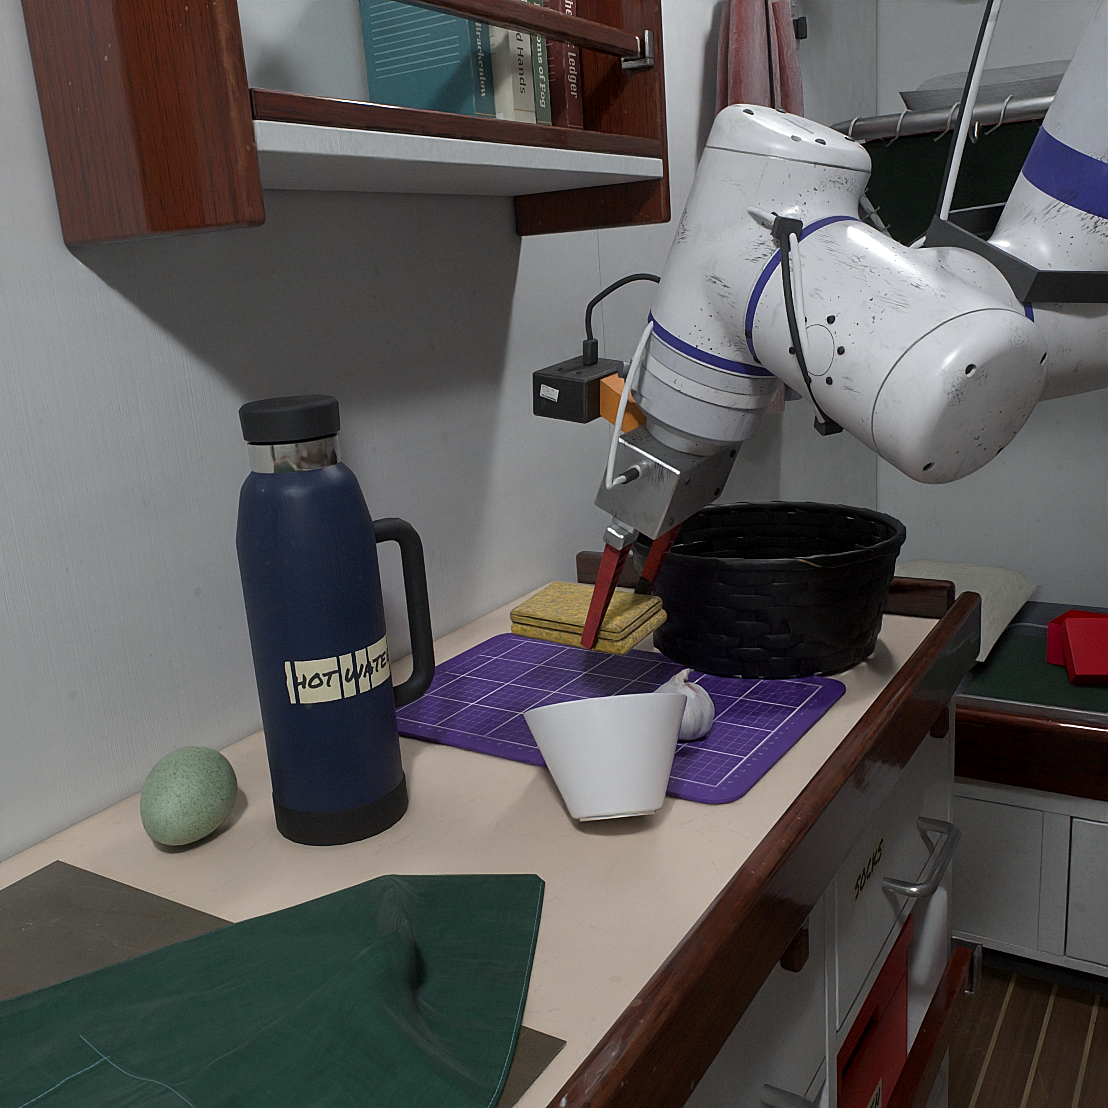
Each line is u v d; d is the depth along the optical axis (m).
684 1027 0.501
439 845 0.708
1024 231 0.635
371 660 0.708
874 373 0.567
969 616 0.981
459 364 1.114
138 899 0.667
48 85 0.702
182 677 0.846
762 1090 0.670
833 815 0.674
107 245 0.764
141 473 0.801
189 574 0.845
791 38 1.582
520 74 0.933
